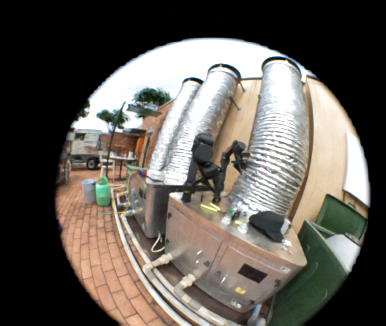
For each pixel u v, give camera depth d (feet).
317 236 1.486
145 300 1.134
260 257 1.174
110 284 0.944
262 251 1.156
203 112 3.707
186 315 1.053
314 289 0.634
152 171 3.219
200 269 1.837
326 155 2.251
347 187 1.593
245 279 1.291
